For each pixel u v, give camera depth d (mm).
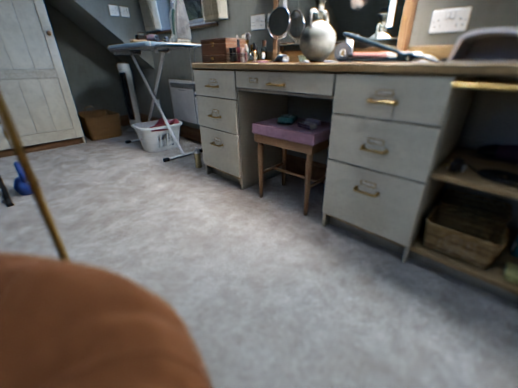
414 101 910
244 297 981
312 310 928
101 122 2942
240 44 1629
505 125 1121
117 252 1216
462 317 901
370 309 931
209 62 1694
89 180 1961
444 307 938
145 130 2397
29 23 2293
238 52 1493
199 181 1937
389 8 1247
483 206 1264
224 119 1668
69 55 3028
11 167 2212
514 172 961
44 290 498
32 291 490
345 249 1229
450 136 1035
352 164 1149
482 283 1001
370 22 1321
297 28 1606
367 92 1009
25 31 2290
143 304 560
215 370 749
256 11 1853
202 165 2238
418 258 1144
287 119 1449
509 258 1032
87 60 3161
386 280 1054
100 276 565
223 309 933
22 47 2305
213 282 1048
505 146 1044
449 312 919
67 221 1455
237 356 784
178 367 501
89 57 3167
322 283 1041
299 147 1350
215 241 1288
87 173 2085
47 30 2383
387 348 804
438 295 986
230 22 2053
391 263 1143
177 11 1804
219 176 2021
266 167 1917
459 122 1098
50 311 481
